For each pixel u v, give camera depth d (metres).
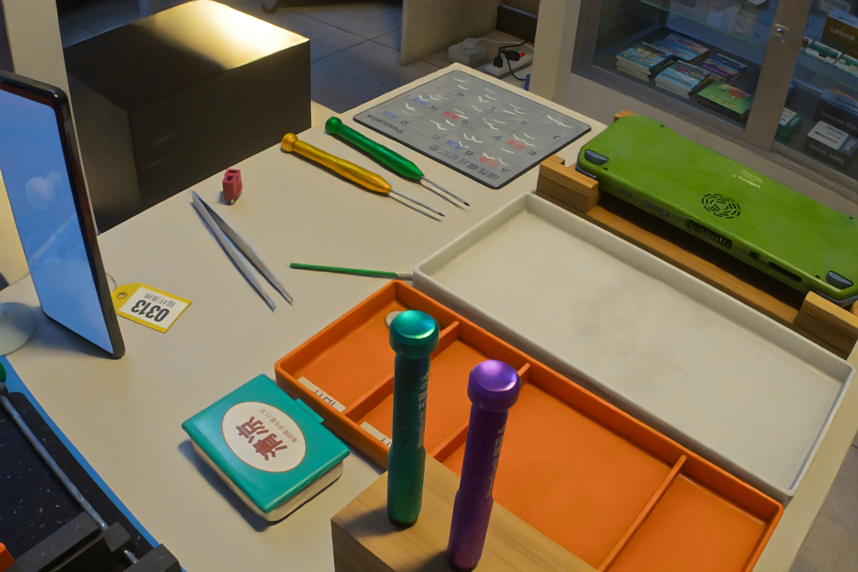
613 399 0.378
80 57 1.144
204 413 0.346
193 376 0.386
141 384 0.379
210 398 0.376
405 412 0.218
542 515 0.334
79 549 0.269
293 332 0.415
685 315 0.441
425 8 2.341
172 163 1.111
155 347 0.399
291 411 0.350
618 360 0.411
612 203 0.512
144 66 1.116
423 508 0.263
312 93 2.231
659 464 0.358
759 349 0.422
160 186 1.114
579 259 0.475
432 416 0.375
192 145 1.125
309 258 0.463
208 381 0.384
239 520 0.324
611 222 0.495
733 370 0.409
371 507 0.262
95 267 0.350
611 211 0.505
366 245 0.476
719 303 0.440
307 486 0.326
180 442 0.353
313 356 0.396
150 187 1.100
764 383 0.402
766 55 1.612
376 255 0.469
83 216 0.331
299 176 0.530
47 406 0.361
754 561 0.300
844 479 1.261
